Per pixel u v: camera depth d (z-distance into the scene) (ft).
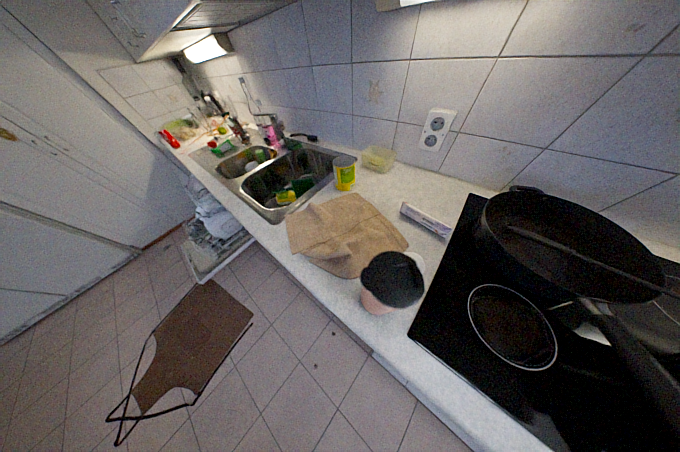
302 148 2.556
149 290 4.365
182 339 3.458
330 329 3.326
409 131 1.655
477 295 0.946
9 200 2.991
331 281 1.134
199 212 3.948
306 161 2.752
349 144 2.340
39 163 3.069
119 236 4.618
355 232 1.351
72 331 3.828
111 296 4.369
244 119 3.962
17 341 3.798
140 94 3.569
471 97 1.163
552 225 1.152
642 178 0.886
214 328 3.554
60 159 3.243
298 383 2.814
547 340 0.766
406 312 0.953
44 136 2.977
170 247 5.346
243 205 1.796
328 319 3.454
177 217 5.760
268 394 2.755
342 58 1.551
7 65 2.421
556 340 0.762
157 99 3.814
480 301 0.924
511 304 0.891
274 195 2.683
